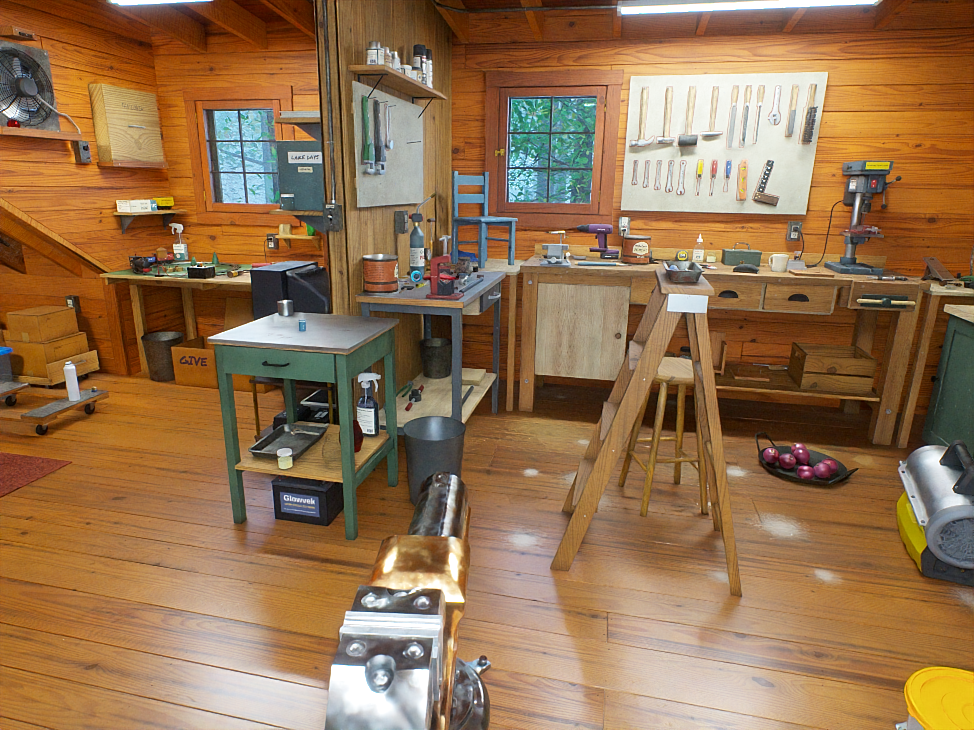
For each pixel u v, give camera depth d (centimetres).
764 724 159.0
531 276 354.1
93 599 202.3
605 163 382.4
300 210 268.9
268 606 200.2
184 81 431.7
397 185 303.3
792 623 196.2
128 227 421.6
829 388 341.5
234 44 416.6
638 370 195.4
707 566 225.1
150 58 429.3
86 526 244.6
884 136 347.3
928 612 202.4
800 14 319.4
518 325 424.8
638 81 364.7
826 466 292.1
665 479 291.8
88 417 356.2
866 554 234.1
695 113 362.5
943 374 306.8
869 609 203.4
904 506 241.7
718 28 351.3
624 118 374.8
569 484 285.3
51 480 281.3
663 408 249.9
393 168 296.4
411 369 356.4
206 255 464.8
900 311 316.2
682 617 198.1
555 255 338.8
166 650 180.8
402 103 301.5
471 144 399.3
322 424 280.0
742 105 356.0
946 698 131.6
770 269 349.7
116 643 183.3
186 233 463.6
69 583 210.0
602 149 384.0
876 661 180.9
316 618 195.0
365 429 268.0
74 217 379.6
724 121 360.2
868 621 197.7
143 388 407.1
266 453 243.7
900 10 309.6
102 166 396.9
